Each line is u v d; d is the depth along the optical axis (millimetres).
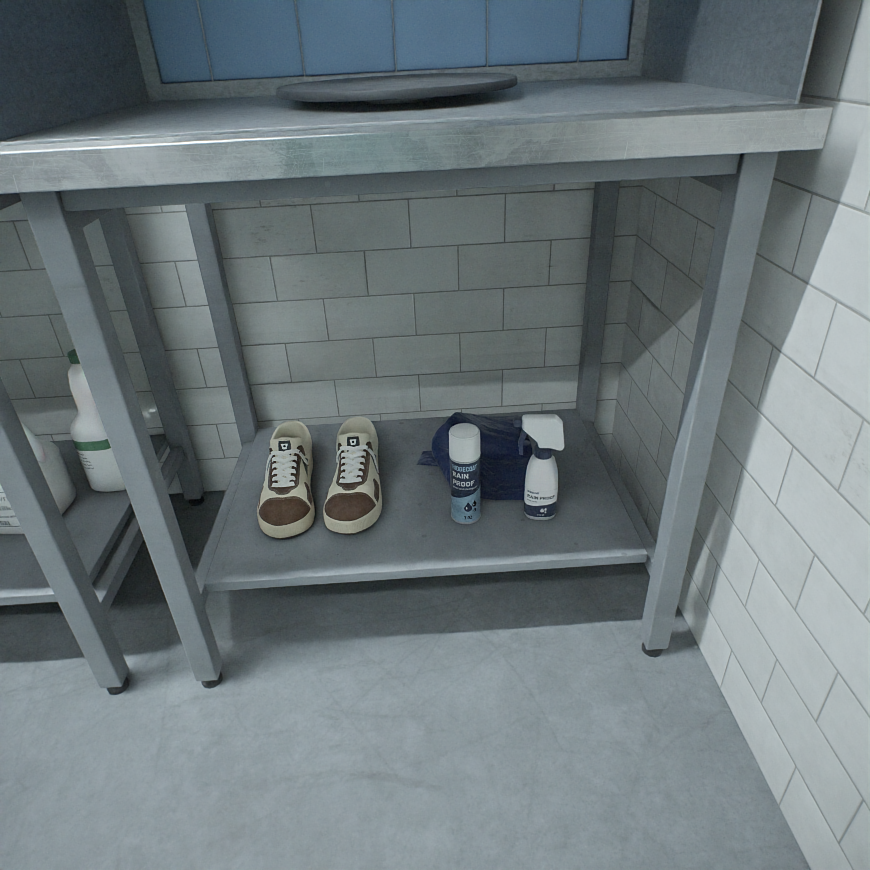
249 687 1159
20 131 740
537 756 1025
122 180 670
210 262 1304
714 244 809
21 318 1408
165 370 1436
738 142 680
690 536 1023
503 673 1160
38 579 1132
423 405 1572
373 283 1406
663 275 1247
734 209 757
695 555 1181
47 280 1368
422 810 961
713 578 1112
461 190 1313
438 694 1129
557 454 1394
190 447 1562
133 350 1460
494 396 1569
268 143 659
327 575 1110
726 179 769
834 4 718
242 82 1123
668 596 1092
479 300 1438
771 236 870
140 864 914
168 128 736
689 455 940
